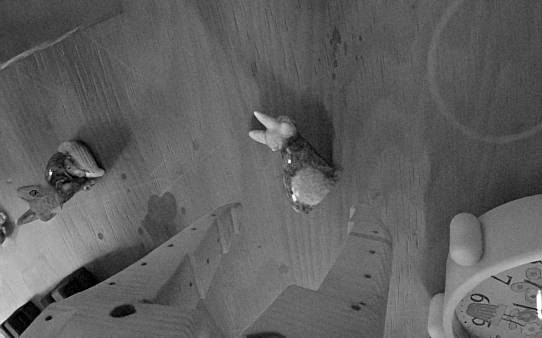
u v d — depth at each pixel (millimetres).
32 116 185
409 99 149
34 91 179
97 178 193
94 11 157
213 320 219
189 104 167
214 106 165
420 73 144
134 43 160
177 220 194
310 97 156
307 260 189
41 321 55
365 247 79
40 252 226
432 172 159
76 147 177
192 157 177
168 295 72
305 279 194
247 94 160
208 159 176
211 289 209
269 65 154
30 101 182
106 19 158
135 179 189
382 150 159
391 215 171
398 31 139
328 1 140
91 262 220
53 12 160
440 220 167
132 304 51
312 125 161
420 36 138
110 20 158
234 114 165
